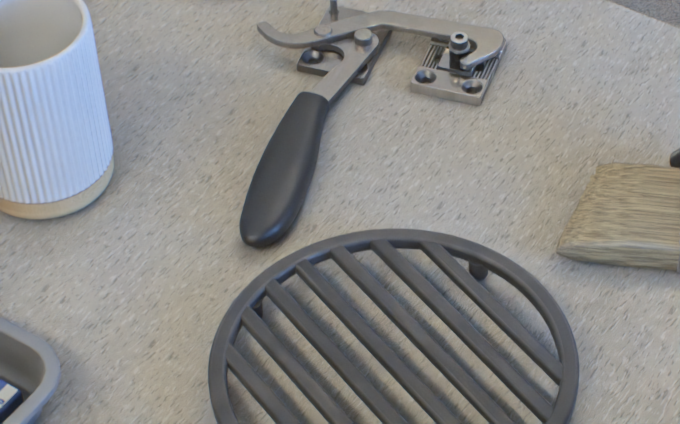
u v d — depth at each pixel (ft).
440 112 3.317
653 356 2.910
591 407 2.836
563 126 3.292
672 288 3.013
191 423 2.811
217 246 3.077
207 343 2.925
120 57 3.422
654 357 2.908
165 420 2.815
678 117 3.310
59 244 3.079
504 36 3.470
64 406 2.833
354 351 2.914
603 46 3.450
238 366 2.814
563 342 2.850
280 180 3.108
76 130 3.000
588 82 3.377
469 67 3.346
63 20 3.054
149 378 2.873
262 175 3.120
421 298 2.933
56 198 3.071
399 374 2.805
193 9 3.524
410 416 2.822
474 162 3.225
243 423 2.811
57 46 3.109
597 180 3.130
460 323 2.879
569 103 3.336
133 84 3.368
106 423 2.810
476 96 3.314
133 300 2.990
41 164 3.007
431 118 3.306
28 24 3.080
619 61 3.420
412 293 3.003
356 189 3.175
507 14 3.517
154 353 2.910
